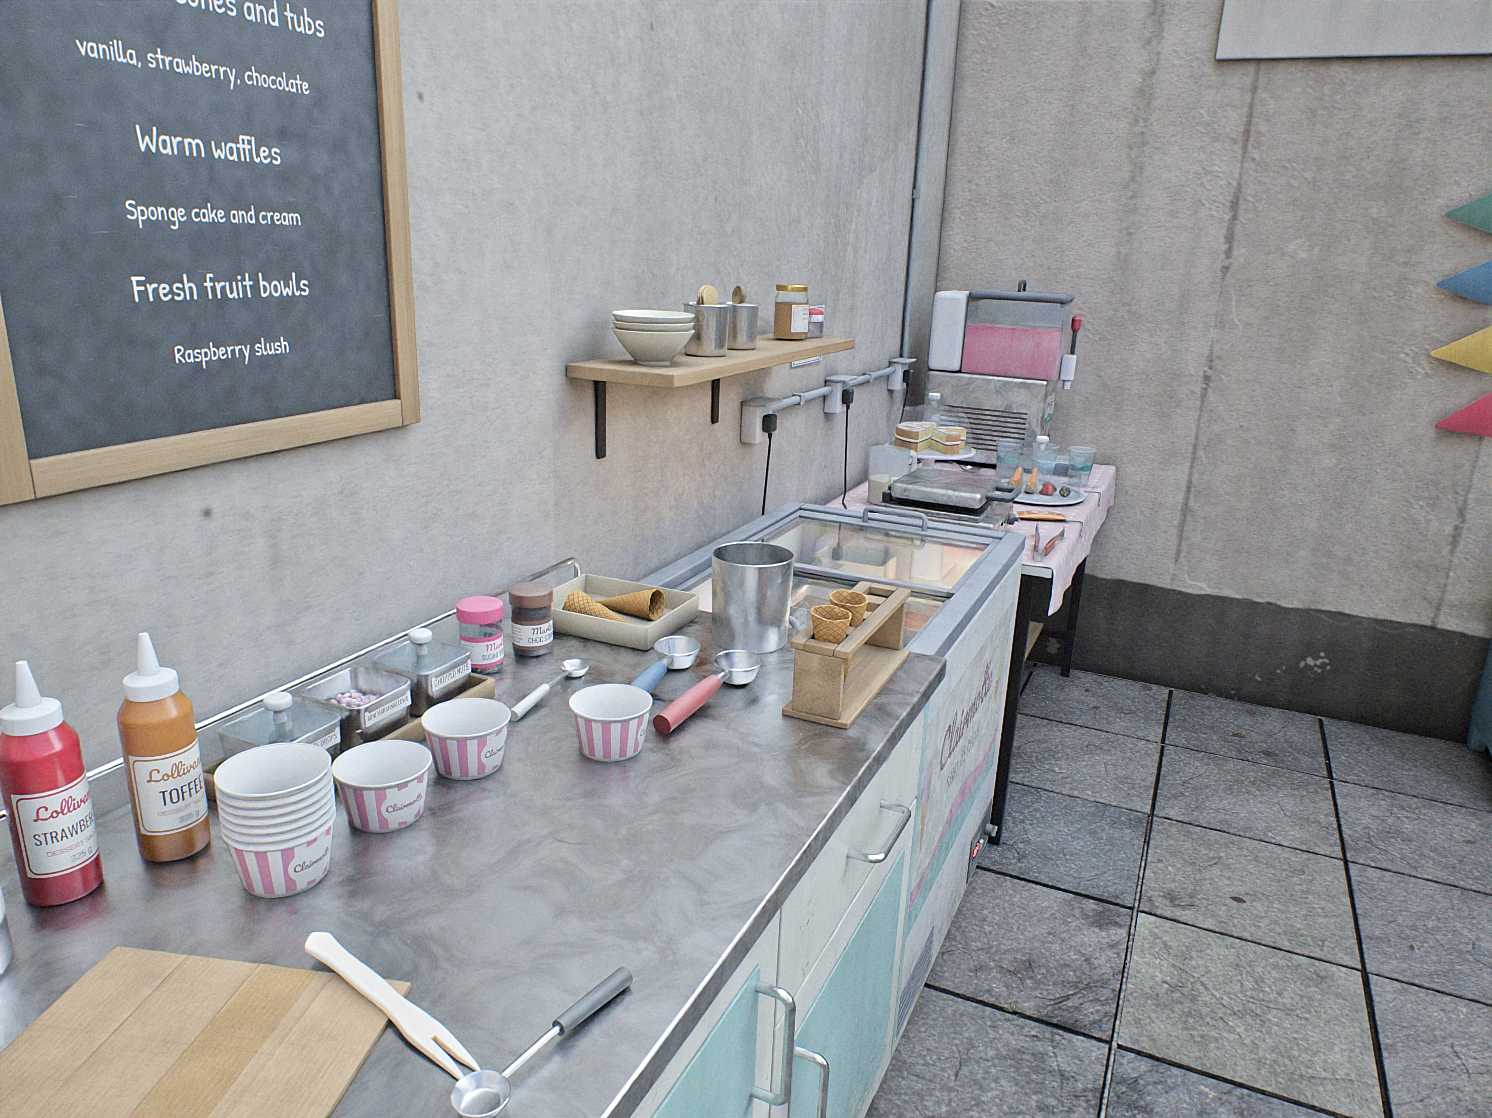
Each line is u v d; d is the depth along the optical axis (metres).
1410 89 2.892
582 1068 0.691
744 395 2.281
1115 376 3.422
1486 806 2.880
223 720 1.053
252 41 1.034
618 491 1.853
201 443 1.046
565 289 1.608
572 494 1.718
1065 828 2.692
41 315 0.891
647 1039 0.719
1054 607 2.363
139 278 0.967
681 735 1.163
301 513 1.203
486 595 1.425
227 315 1.060
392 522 1.342
